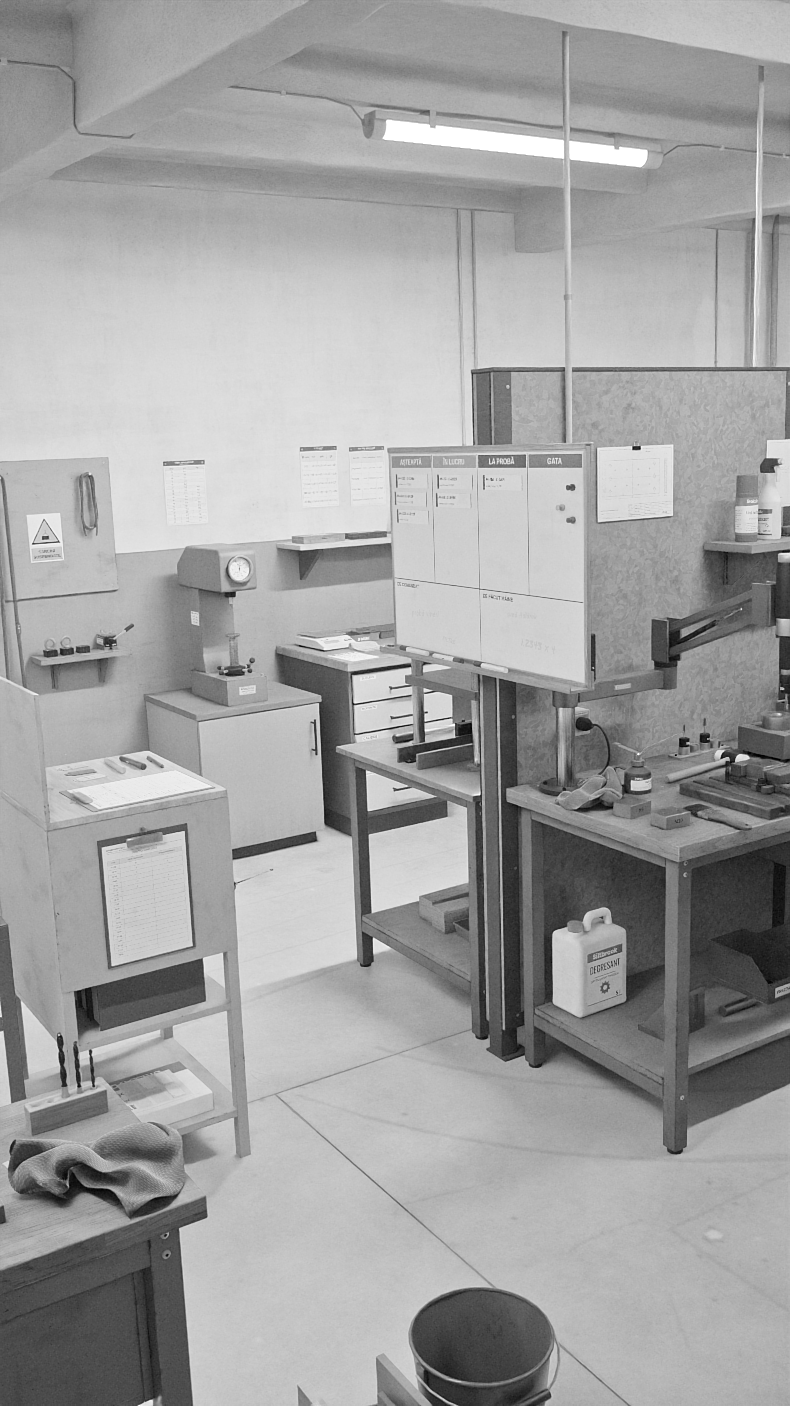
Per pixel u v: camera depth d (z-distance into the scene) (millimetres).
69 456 5671
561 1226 3011
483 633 3571
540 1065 3776
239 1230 3041
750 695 4140
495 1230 3006
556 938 3665
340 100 3990
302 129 4942
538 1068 3769
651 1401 2452
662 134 4673
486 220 6644
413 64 4067
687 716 4001
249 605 6254
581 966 3598
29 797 3015
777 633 3328
